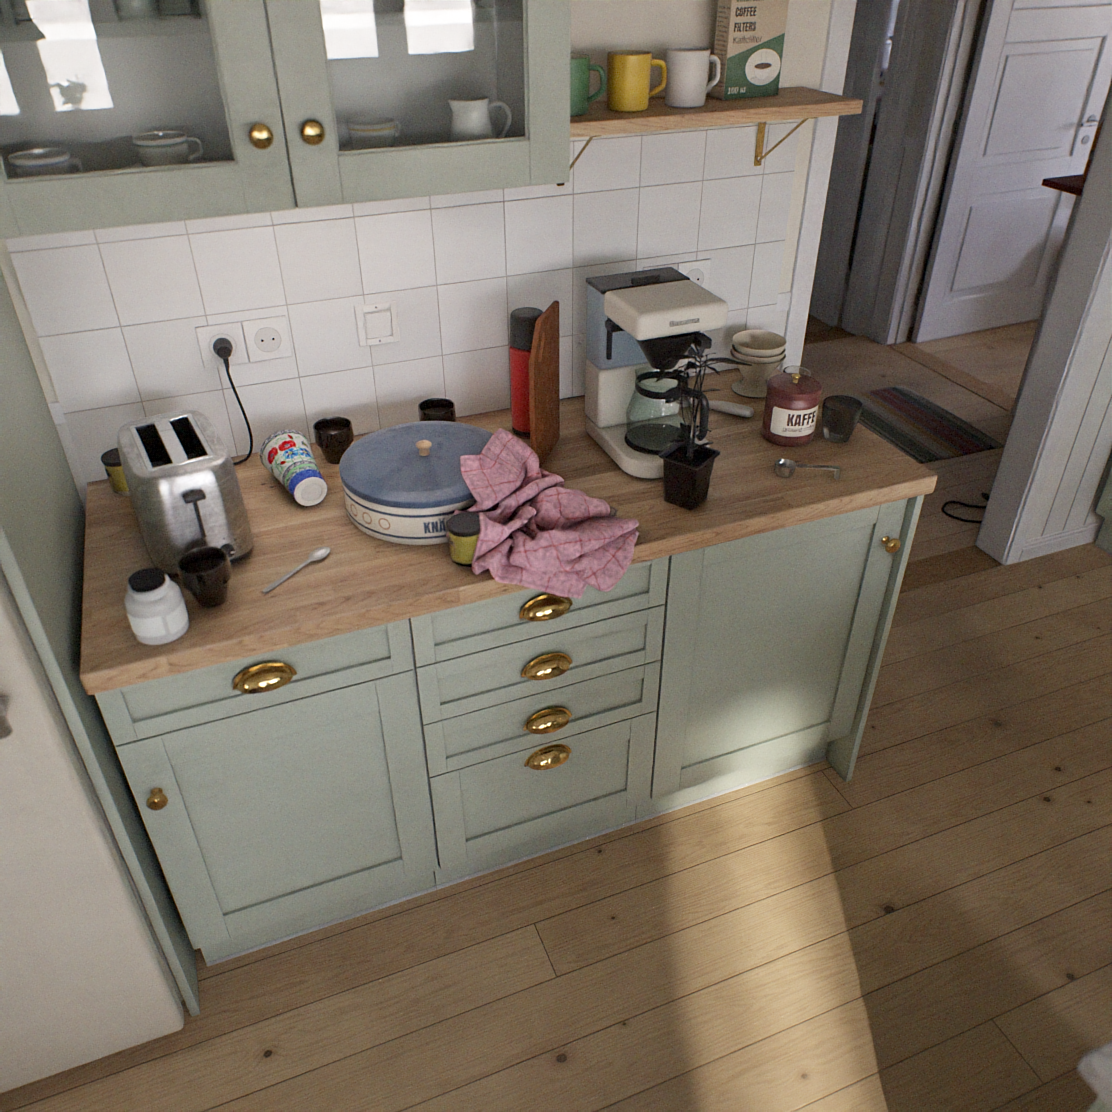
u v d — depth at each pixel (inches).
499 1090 68.26
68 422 68.91
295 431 70.83
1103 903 80.89
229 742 61.89
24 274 62.76
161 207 52.40
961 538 128.58
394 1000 74.00
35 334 65.31
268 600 59.20
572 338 80.97
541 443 72.31
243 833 67.14
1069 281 104.68
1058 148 176.01
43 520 57.47
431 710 67.22
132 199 51.66
